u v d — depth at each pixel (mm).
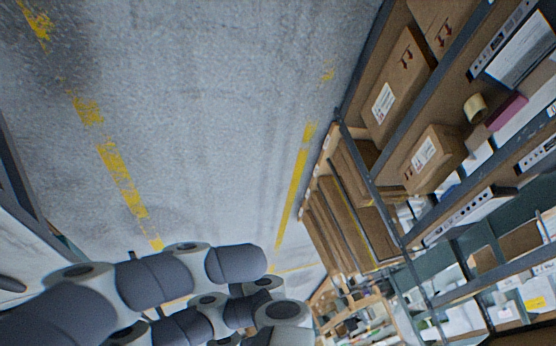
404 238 1326
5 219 265
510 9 651
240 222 1863
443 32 799
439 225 1228
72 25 565
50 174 891
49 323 65
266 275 156
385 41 955
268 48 875
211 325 129
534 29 707
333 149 1507
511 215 1479
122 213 1261
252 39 822
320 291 4683
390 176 1335
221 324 134
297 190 1821
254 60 894
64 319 69
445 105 973
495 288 1771
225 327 137
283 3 755
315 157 1580
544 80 1482
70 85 682
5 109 642
